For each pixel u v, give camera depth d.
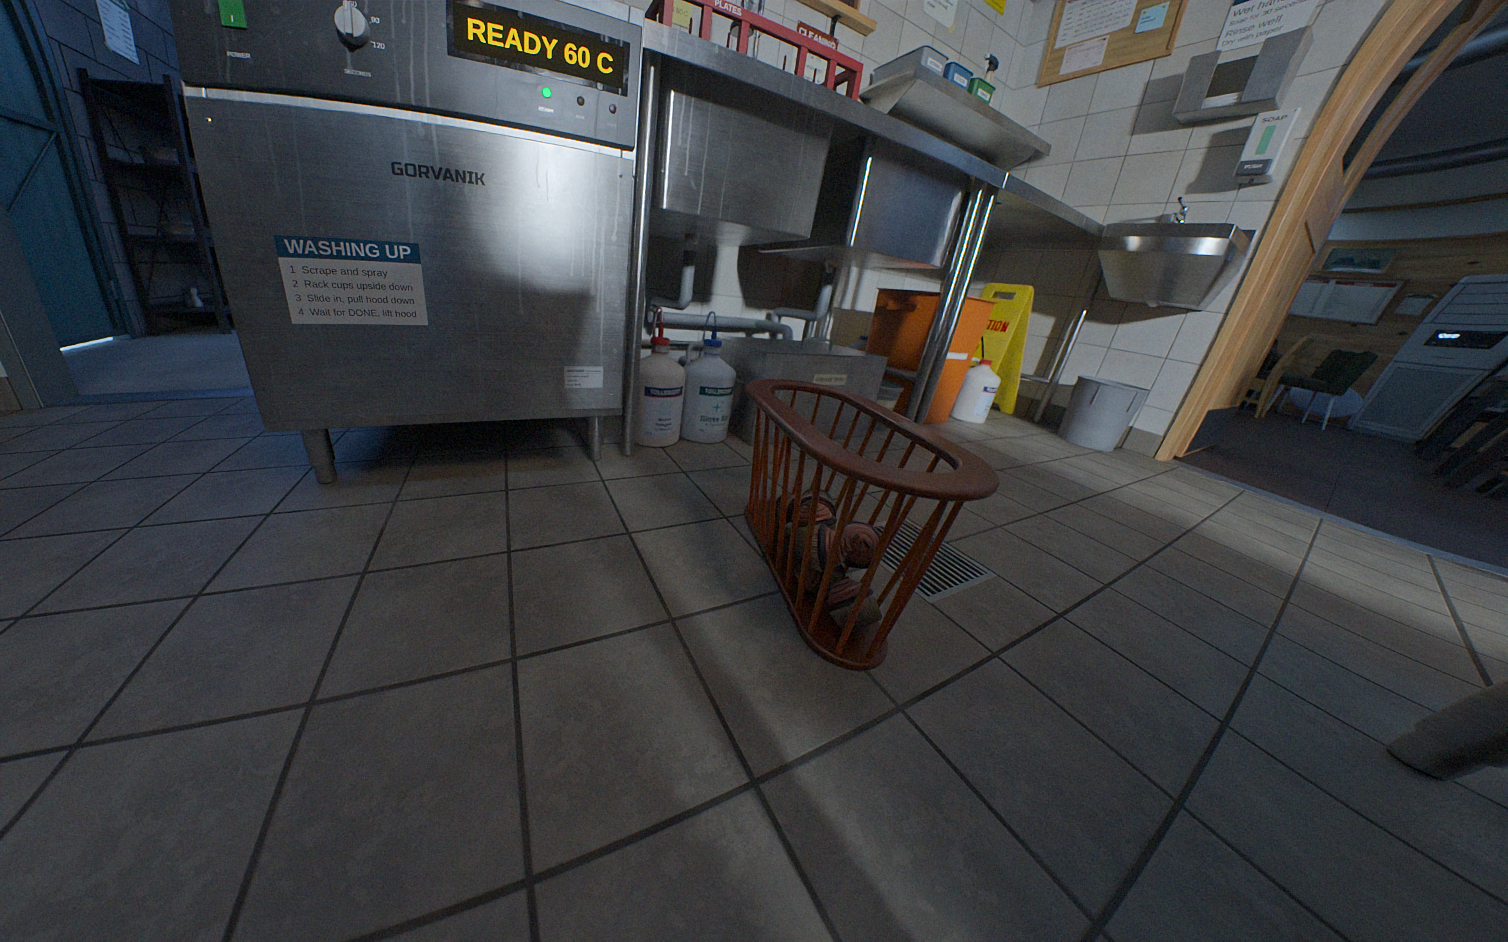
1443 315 3.059
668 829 0.296
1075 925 0.241
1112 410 1.371
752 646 0.473
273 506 0.635
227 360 1.514
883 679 0.441
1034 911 0.251
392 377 0.650
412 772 0.313
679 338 1.604
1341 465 1.782
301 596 0.469
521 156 0.594
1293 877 0.258
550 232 0.654
